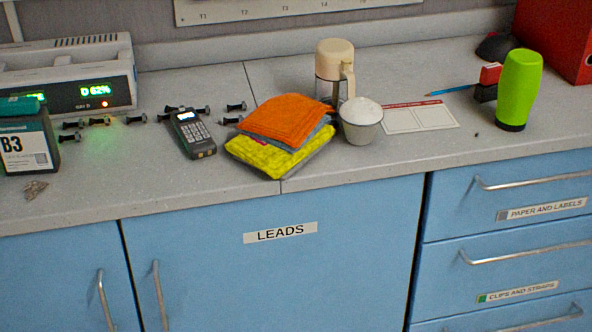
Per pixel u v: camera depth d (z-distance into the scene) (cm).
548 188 117.3
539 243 126.0
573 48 123.2
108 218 96.4
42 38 124.1
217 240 105.5
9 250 96.7
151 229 100.8
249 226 105.3
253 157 100.0
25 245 96.8
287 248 110.3
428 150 106.5
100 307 108.0
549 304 139.1
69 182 100.1
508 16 144.3
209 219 102.4
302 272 114.7
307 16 134.7
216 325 117.5
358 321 126.7
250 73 130.3
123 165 103.8
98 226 98.0
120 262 103.2
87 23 124.5
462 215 116.0
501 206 117.1
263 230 106.5
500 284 130.7
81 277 103.1
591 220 125.7
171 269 106.8
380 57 135.9
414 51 138.2
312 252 112.4
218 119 115.4
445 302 129.8
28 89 111.1
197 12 127.1
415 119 114.3
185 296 111.2
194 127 108.3
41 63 118.7
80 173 102.0
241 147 102.2
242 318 118.1
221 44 131.6
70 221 95.0
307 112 106.1
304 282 116.4
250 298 115.4
